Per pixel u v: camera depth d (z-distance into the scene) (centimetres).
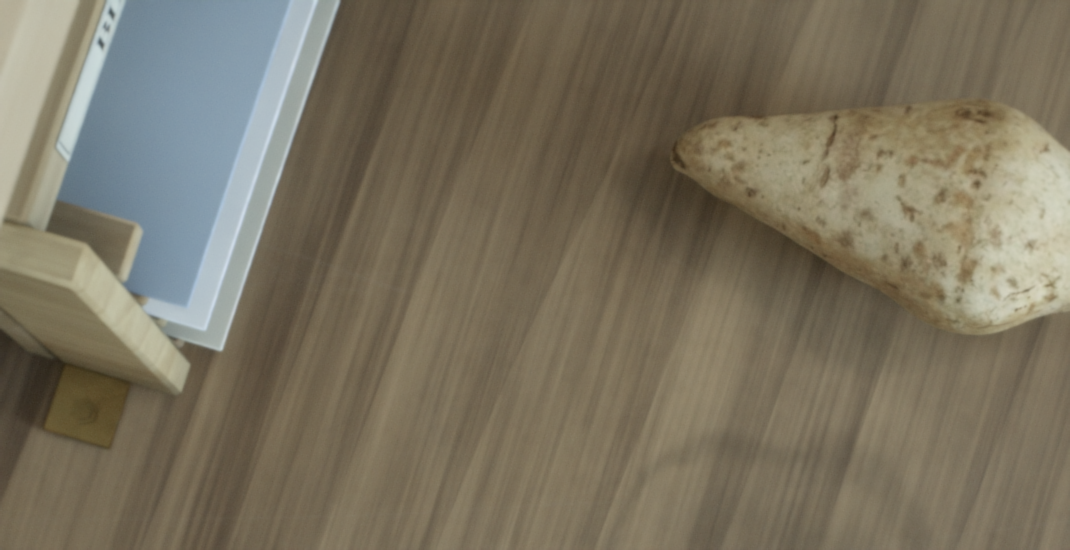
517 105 95.5
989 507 94.4
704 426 94.6
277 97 88.6
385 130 95.4
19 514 94.1
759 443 94.6
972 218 89.2
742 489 94.4
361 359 94.7
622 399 94.7
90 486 94.2
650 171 95.4
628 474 94.4
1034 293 90.2
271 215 95.1
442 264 95.0
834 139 91.0
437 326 94.8
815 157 90.9
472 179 95.3
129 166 84.7
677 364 94.8
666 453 94.5
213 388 94.5
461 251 95.1
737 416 94.6
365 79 95.6
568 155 95.4
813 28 95.9
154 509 94.2
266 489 94.3
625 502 94.3
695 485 94.4
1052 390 94.8
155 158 84.7
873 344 94.9
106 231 81.0
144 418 94.4
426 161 95.3
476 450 94.4
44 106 76.5
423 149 95.4
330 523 94.2
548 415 94.6
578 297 95.0
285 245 95.0
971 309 90.3
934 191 89.5
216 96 84.9
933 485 94.5
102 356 89.5
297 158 95.3
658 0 95.9
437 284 94.9
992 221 89.1
